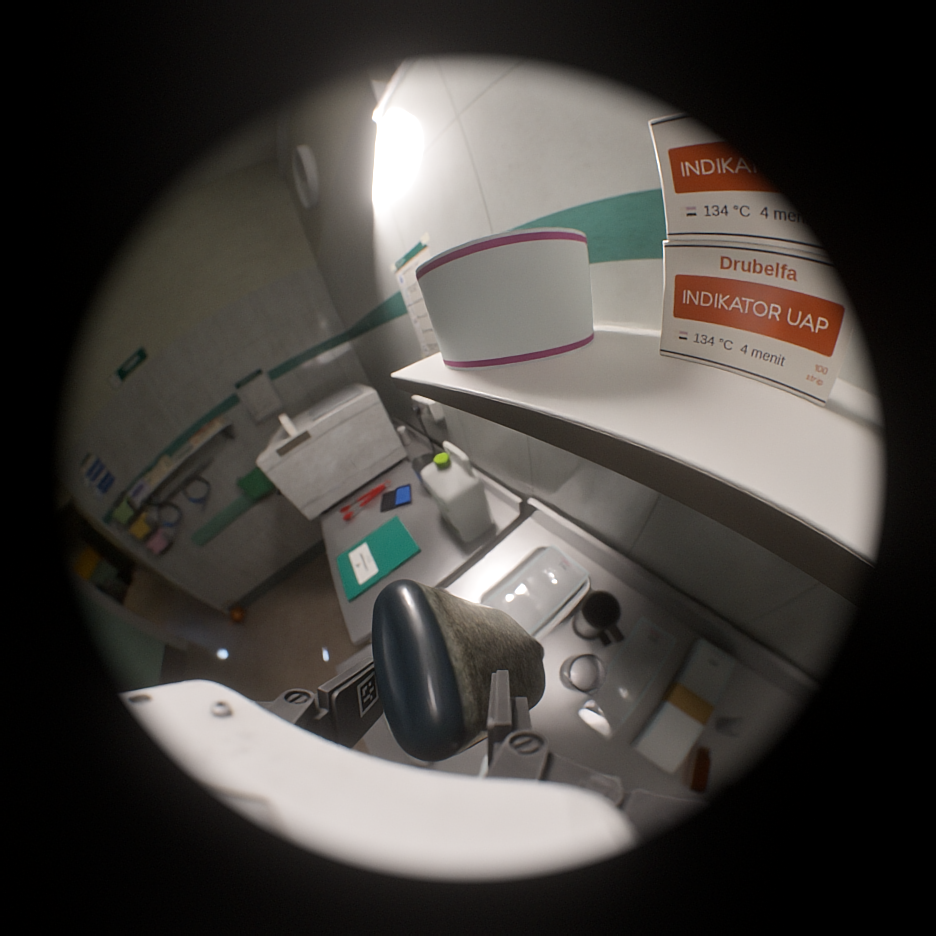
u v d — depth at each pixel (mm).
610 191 123
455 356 196
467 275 135
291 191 643
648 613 385
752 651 185
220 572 1315
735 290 66
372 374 1401
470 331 167
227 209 494
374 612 97
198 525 1119
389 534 790
